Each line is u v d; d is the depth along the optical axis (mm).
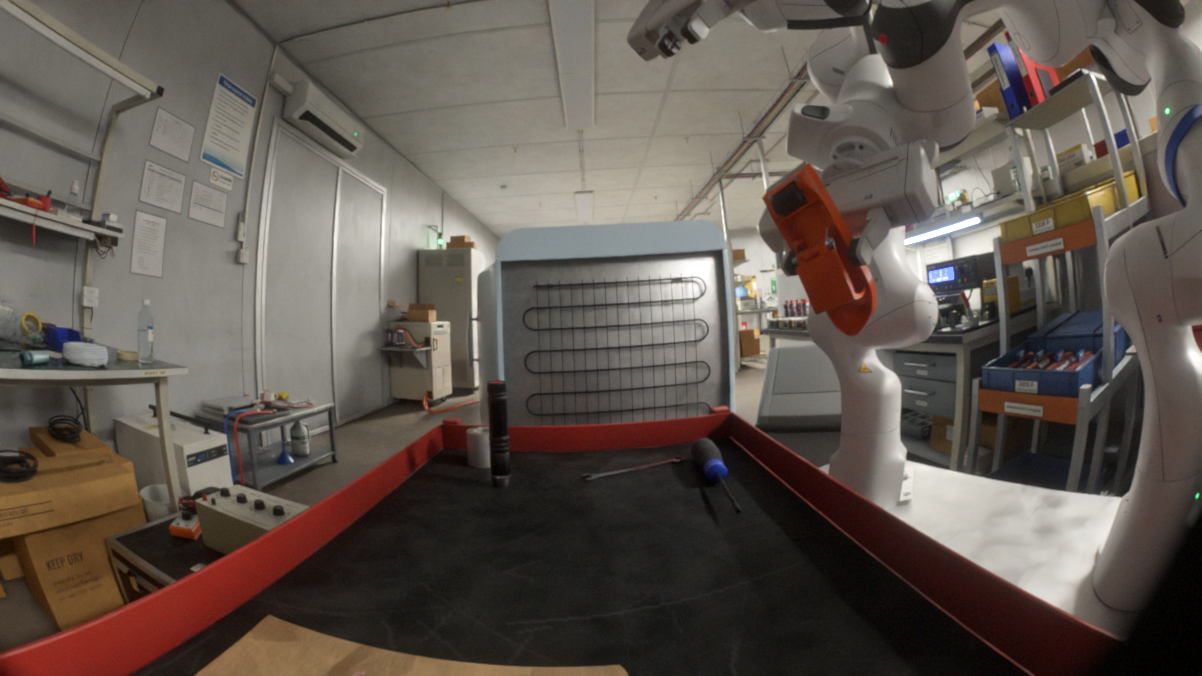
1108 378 384
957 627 82
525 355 1313
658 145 5446
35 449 649
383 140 4901
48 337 841
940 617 97
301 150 3267
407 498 402
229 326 2286
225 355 2203
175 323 1830
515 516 369
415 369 4534
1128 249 151
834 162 369
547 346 1317
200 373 1954
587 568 266
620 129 4938
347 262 3951
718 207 9008
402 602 211
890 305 526
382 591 220
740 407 3630
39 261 994
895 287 534
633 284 1350
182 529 759
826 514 270
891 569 166
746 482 391
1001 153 4404
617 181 6938
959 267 1321
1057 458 559
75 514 491
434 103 4135
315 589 205
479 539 318
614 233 1364
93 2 1190
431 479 466
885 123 358
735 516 318
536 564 275
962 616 85
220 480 1348
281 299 2885
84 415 1032
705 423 573
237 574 171
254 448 1716
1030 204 918
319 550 262
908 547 156
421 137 4923
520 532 334
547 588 239
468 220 8609
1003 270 895
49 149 1060
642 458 527
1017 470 703
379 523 333
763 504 329
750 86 3896
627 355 1301
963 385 956
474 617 202
